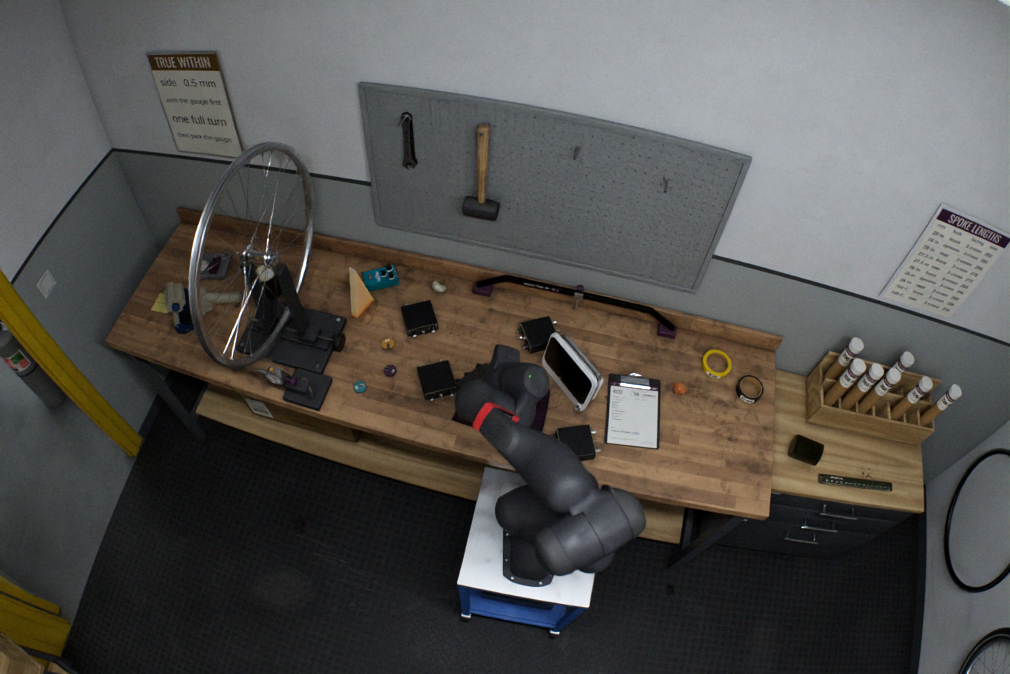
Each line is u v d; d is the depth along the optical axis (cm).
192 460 255.3
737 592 232.3
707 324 195.1
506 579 161.9
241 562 230.2
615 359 192.7
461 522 249.1
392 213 190.2
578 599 159.0
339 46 143.7
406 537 243.7
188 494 245.4
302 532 241.2
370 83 150.9
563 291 194.9
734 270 175.3
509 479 179.8
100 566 217.9
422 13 131.5
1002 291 144.5
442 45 138.2
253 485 251.5
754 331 192.9
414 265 208.0
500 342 194.5
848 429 191.6
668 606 229.5
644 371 190.6
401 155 169.3
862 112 120.3
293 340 187.3
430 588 231.5
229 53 150.7
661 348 195.8
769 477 170.3
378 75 149.5
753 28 113.7
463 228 188.3
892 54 105.1
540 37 130.7
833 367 186.3
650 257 178.4
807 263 164.4
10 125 137.0
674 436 177.8
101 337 215.4
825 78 117.1
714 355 194.8
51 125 157.4
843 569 236.1
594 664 214.8
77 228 187.2
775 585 233.5
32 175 155.2
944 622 191.9
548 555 104.5
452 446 173.4
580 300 201.7
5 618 152.2
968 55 95.7
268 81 157.5
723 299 186.7
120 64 159.0
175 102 169.0
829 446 189.4
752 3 108.8
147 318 192.9
